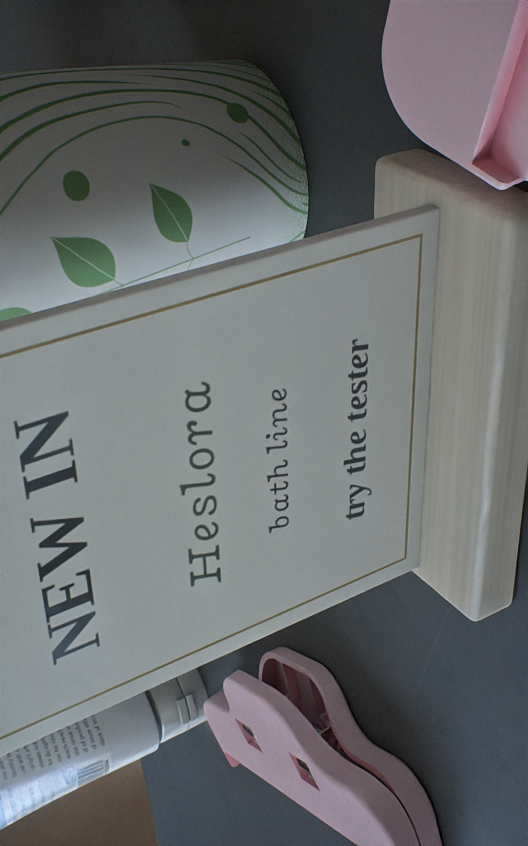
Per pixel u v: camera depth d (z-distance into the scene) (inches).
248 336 7.80
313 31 9.77
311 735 12.85
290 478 8.63
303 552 9.07
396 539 9.64
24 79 9.59
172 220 9.75
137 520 7.99
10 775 16.06
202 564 8.52
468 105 7.55
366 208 9.88
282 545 8.90
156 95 9.89
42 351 6.98
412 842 11.94
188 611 8.66
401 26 7.68
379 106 9.30
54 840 97.63
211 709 15.16
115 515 7.86
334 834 14.67
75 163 9.22
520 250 7.82
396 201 8.68
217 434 8.04
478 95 7.46
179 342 7.51
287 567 9.05
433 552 9.72
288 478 8.62
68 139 9.26
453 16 7.33
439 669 11.16
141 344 7.35
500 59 7.21
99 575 8.02
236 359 7.83
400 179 8.56
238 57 10.96
